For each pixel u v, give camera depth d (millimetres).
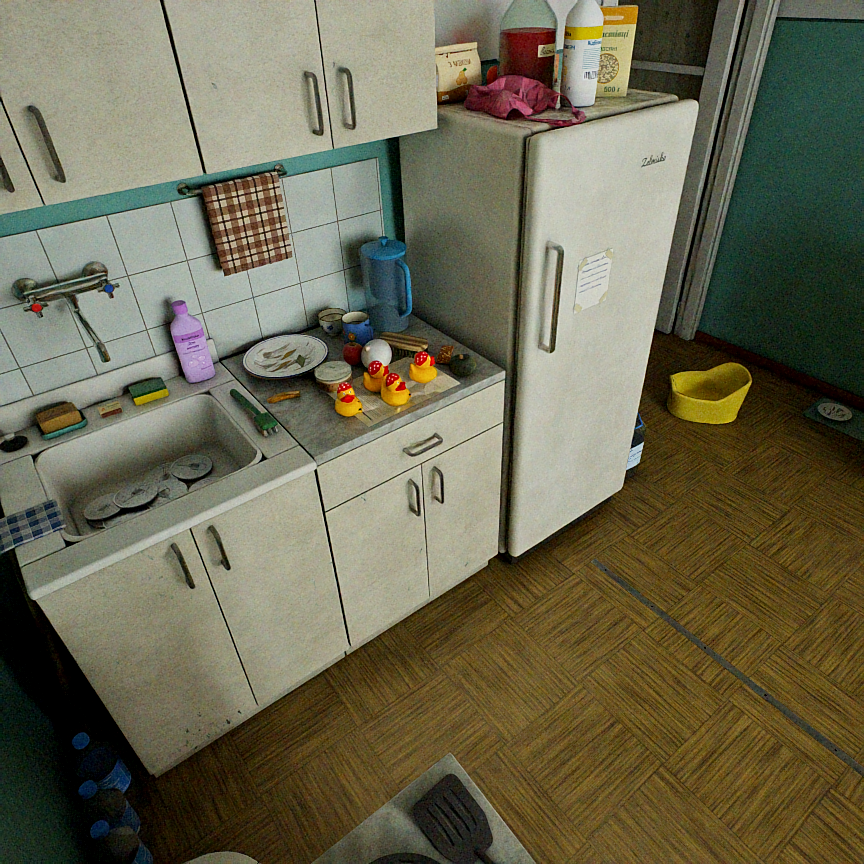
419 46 1434
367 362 1713
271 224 1670
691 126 1642
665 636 2015
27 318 1476
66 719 1860
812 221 2818
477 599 2153
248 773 1718
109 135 1153
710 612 2083
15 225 1381
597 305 1762
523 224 1515
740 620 2055
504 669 1940
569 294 1662
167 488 1588
